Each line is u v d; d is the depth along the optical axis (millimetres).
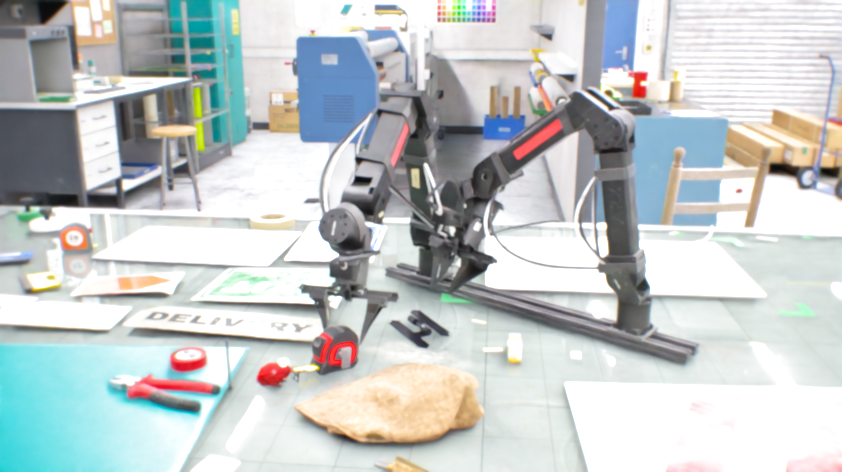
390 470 1020
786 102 9301
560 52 6285
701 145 4999
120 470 1038
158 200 6336
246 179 7134
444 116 9796
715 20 9124
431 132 1531
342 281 1336
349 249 1334
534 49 8801
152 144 6722
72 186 5240
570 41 5455
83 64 6441
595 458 1066
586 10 4456
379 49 5471
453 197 1537
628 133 1352
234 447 1113
